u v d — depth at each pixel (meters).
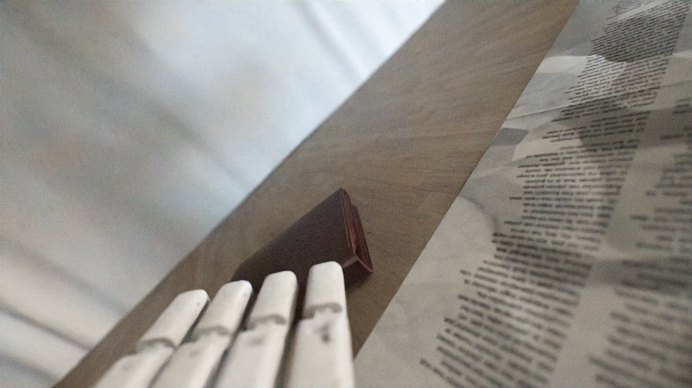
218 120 0.531
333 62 0.603
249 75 0.538
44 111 0.426
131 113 0.472
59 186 0.449
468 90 0.234
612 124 0.118
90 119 0.455
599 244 0.089
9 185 0.426
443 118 0.227
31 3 0.414
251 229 0.365
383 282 0.140
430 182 0.175
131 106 0.475
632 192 0.094
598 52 0.157
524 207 0.117
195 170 0.521
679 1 0.144
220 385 0.070
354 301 0.144
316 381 0.065
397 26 0.651
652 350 0.066
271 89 0.559
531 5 0.278
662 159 0.095
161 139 0.494
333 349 0.074
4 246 0.438
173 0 0.473
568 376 0.072
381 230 0.173
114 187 0.468
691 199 0.082
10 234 0.427
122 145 0.478
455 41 0.365
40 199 0.444
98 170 0.456
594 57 0.157
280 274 0.119
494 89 0.206
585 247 0.091
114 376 0.082
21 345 0.455
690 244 0.075
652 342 0.067
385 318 0.123
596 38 0.168
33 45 0.412
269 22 0.534
